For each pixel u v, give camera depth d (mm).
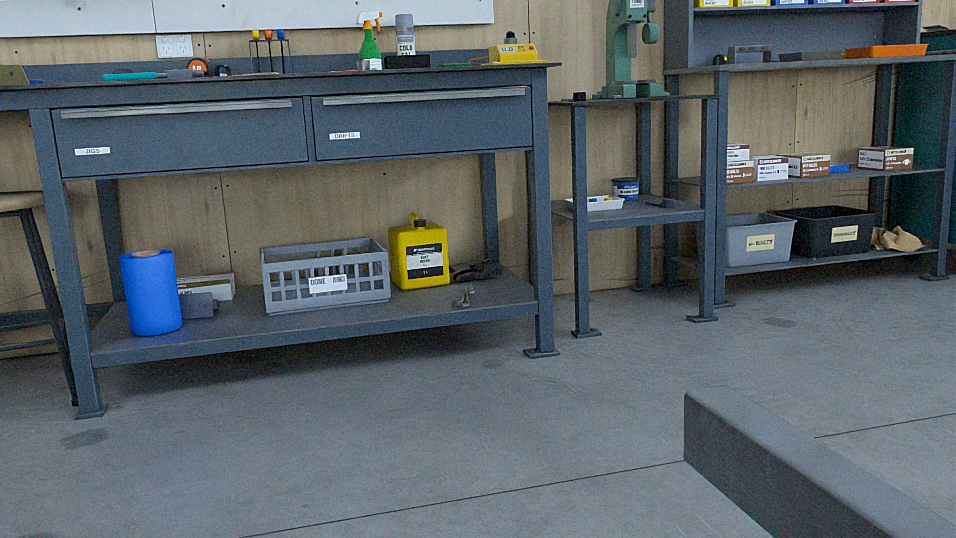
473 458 1829
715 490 1629
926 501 1547
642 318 2869
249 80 2127
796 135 3375
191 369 2559
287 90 2156
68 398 2353
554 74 3055
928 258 3571
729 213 3370
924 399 2030
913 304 2871
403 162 2977
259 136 2164
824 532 556
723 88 2786
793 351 2439
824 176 3044
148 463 1889
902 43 3267
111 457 1933
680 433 1905
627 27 2726
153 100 2077
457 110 2286
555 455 1823
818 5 3056
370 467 1810
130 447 1985
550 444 1881
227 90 2118
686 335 2648
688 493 1623
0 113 2611
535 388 2243
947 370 2220
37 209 2696
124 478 1818
